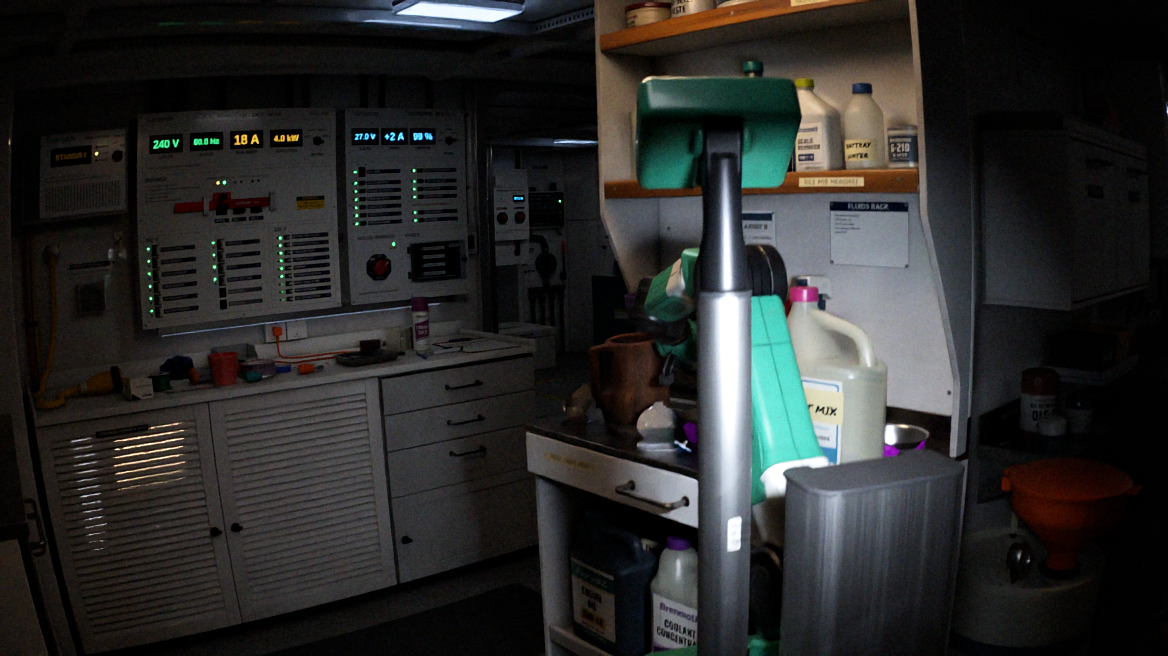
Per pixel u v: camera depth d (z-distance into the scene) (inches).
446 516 126.53
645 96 31.11
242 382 108.45
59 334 105.06
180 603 100.27
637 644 67.52
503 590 125.43
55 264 103.76
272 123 119.09
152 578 97.66
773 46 64.79
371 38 104.75
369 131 129.52
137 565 96.28
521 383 133.23
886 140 58.51
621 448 61.59
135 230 109.51
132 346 113.08
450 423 124.89
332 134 125.61
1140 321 114.91
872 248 60.50
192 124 110.92
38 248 101.63
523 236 310.76
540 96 158.56
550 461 67.47
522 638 110.10
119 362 111.84
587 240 327.68
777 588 38.60
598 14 70.10
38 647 48.83
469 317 150.93
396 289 135.32
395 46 106.11
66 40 71.12
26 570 49.17
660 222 76.40
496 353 129.20
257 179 118.61
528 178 322.71
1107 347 82.74
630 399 63.65
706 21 61.42
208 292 115.36
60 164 96.53
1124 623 66.33
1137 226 82.36
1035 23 81.86
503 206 304.16
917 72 49.27
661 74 74.18
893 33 56.67
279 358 127.45
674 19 63.77
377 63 122.56
